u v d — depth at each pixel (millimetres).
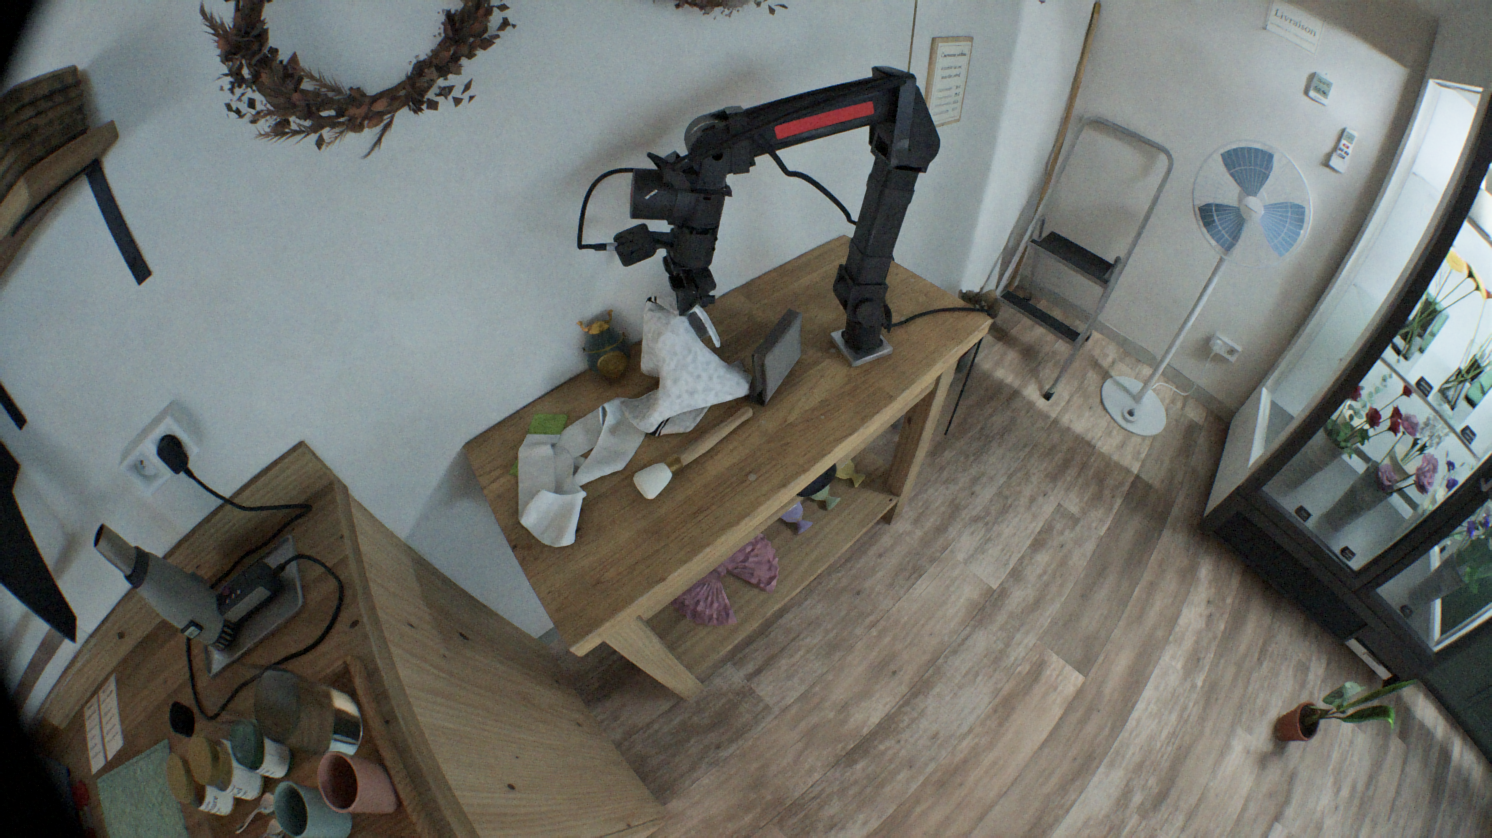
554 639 1192
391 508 643
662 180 540
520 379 733
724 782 980
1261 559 1210
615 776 832
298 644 356
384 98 346
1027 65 1287
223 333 331
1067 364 1801
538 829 409
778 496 674
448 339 602
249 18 176
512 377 719
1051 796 917
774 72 742
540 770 559
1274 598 1209
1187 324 1490
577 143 591
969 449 1699
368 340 505
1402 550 725
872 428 786
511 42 445
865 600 1334
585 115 575
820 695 1148
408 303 529
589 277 731
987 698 1127
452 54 385
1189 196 1520
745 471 696
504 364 696
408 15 338
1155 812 821
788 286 988
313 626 378
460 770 373
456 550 795
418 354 575
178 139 194
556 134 562
